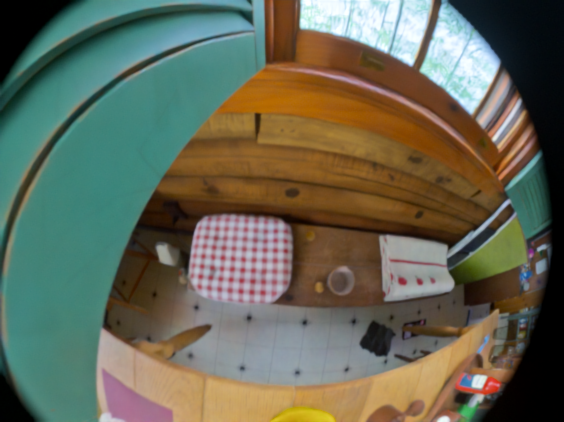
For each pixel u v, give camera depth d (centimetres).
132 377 17.4
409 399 11.8
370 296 49.0
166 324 86.3
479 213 29.6
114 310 87.7
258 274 51.5
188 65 5.7
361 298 49.1
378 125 21.8
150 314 88.4
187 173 47.7
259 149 37.6
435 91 11.6
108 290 5.4
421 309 77.9
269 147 37.1
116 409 12.2
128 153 5.1
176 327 85.8
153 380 17.8
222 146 38.1
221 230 56.4
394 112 17.4
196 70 6.4
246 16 7.1
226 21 5.9
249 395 17.7
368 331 76.8
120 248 6.0
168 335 83.4
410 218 50.4
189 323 87.1
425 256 47.1
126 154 5.1
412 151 25.8
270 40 13.8
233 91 11.3
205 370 74.8
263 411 16.2
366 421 11.9
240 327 86.2
